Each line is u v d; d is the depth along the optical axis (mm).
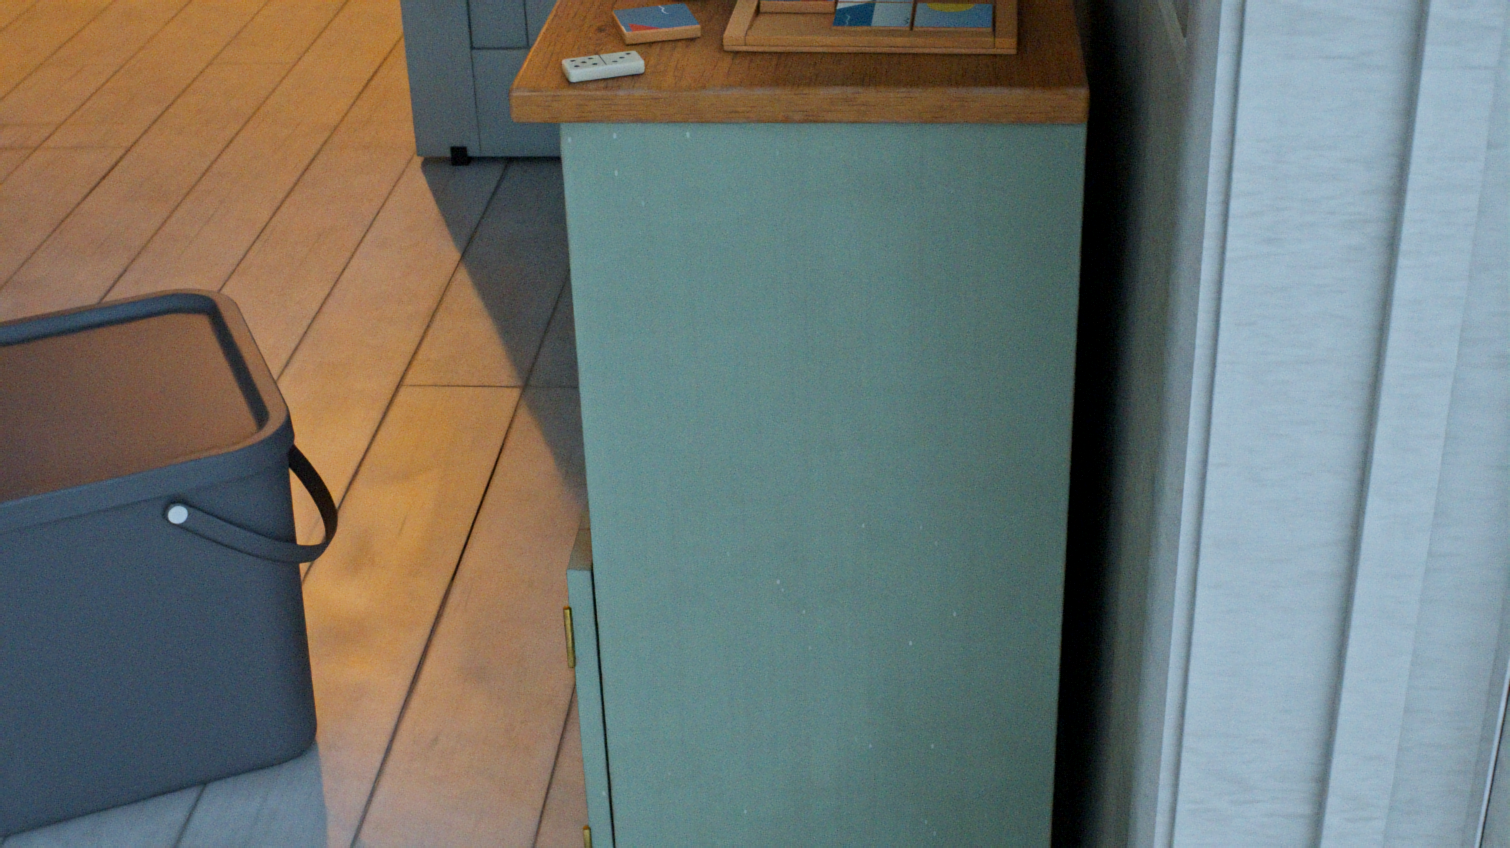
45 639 1718
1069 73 1262
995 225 1298
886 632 1451
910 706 1480
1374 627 1006
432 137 3160
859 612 1445
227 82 3548
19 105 3482
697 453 1394
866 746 1500
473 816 1814
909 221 1301
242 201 3074
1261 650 1031
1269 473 983
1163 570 1033
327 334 2668
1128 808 1336
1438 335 929
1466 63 868
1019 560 1414
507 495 2298
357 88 3499
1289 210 919
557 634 2058
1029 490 1387
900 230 1305
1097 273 1652
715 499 1410
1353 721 1033
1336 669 1033
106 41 3772
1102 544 1573
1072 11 1371
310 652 2042
